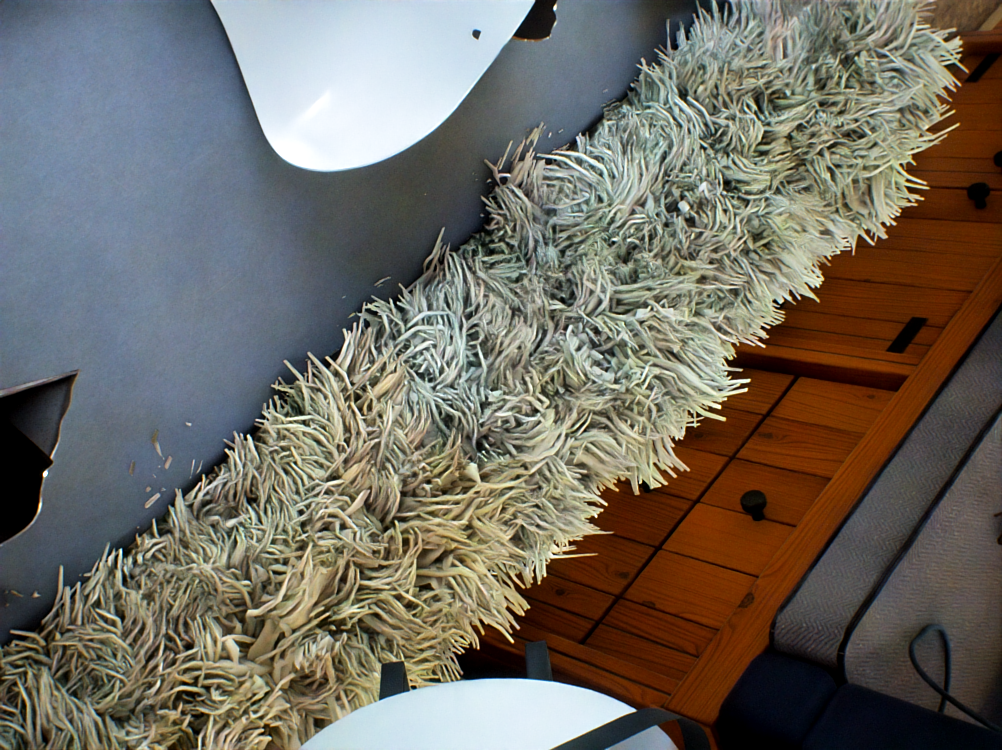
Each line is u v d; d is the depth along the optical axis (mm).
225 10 542
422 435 598
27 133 498
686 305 696
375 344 631
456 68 546
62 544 531
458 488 602
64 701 515
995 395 1607
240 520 572
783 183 757
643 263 677
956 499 1519
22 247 502
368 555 561
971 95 2366
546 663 243
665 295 679
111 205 525
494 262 675
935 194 2153
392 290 635
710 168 696
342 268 611
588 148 712
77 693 532
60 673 533
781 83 750
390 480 570
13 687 513
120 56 519
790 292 2079
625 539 1759
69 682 523
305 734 553
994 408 1589
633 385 638
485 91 659
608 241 688
